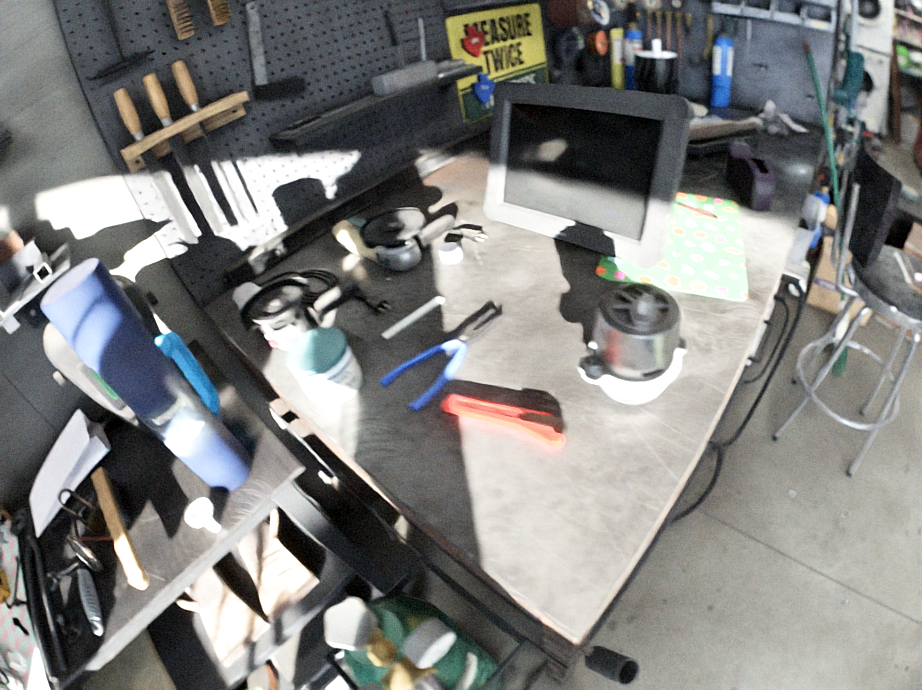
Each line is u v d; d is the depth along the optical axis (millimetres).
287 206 941
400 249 745
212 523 528
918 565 911
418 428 554
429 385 604
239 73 722
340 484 1375
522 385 578
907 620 805
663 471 453
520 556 416
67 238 612
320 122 822
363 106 856
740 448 1423
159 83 627
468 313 702
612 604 818
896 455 1216
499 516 451
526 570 404
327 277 850
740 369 569
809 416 1443
